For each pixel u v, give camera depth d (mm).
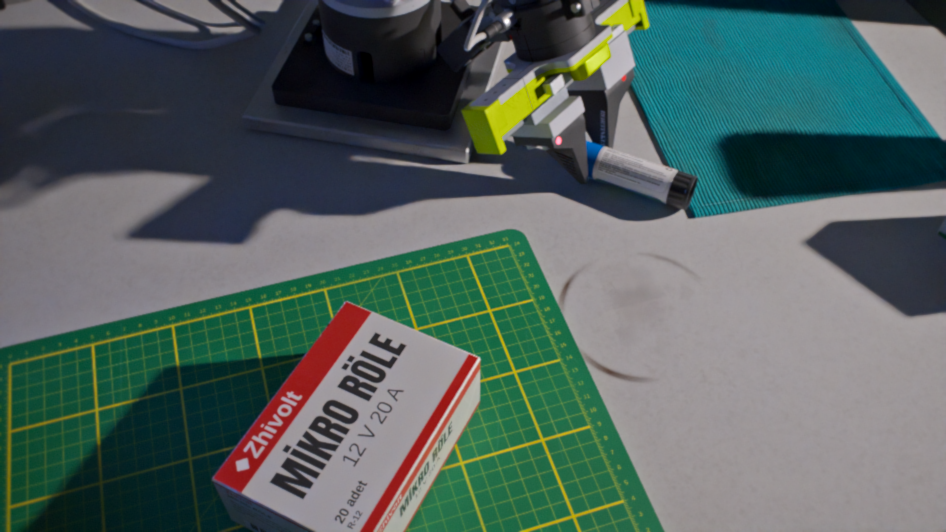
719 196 660
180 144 695
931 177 674
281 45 774
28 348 571
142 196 659
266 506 452
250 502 457
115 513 502
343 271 613
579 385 557
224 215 648
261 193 662
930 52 774
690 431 540
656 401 553
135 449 527
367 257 624
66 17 797
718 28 789
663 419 545
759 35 783
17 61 757
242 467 465
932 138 701
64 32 783
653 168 643
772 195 661
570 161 643
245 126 702
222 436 533
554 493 511
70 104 723
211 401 548
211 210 651
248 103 725
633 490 513
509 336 580
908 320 593
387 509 451
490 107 566
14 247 627
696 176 639
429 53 699
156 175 673
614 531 497
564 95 617
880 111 721
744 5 811
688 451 531
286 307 593
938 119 719
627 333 585
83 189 663
